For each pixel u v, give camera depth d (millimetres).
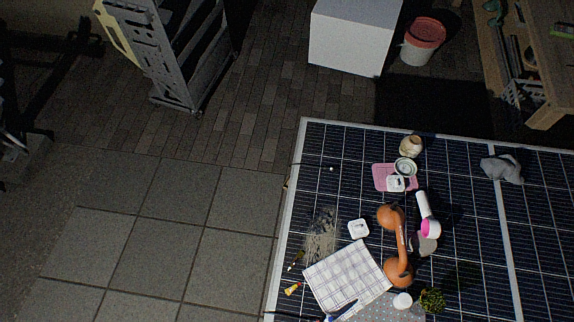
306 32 3060
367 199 1374
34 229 2146
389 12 2357
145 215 2189
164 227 2144
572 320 1144
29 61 2911
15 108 2651
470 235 1294
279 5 3260
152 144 2466
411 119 2549
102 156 2419
